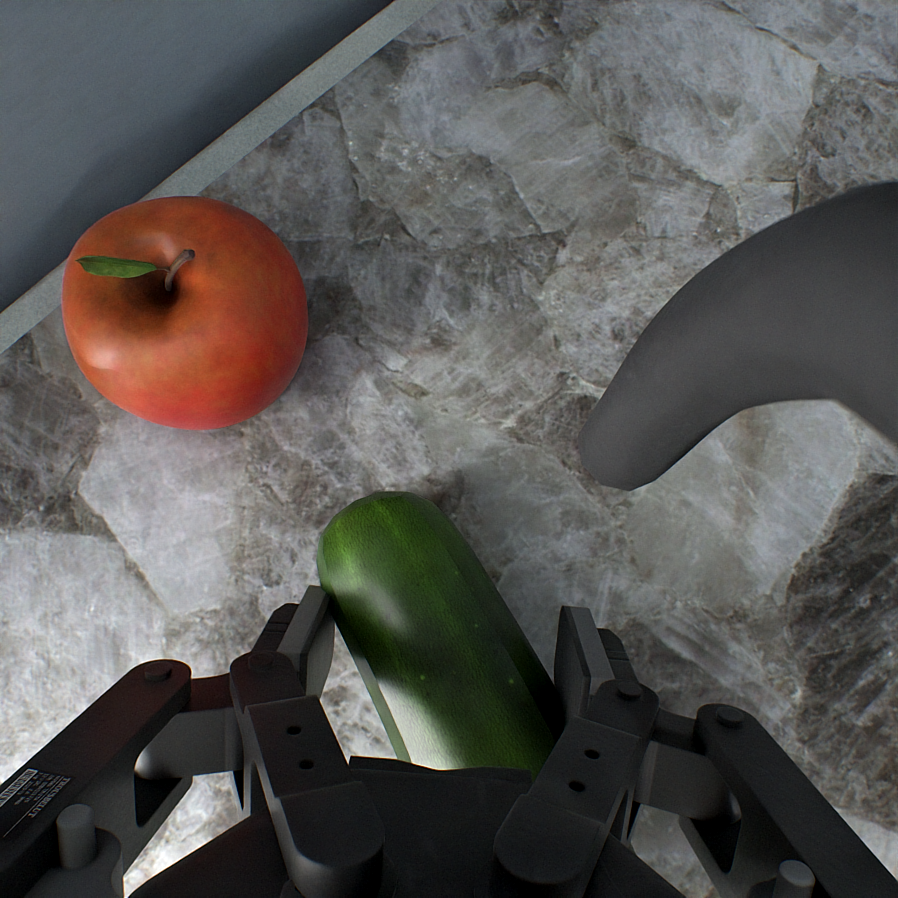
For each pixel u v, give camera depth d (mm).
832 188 240
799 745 209
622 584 218
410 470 226
